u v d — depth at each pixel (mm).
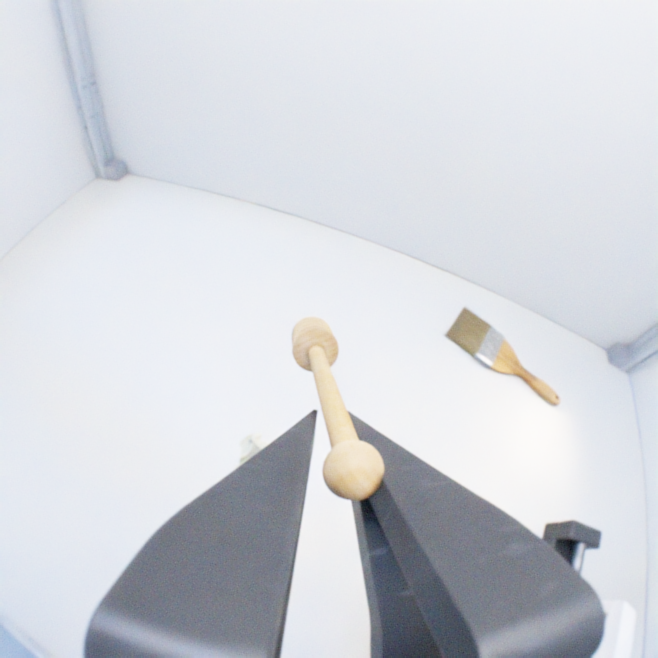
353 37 294
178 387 358
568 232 386
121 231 489
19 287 392
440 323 472
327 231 551
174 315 412
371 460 56
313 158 460
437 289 512
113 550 241
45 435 288
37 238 456
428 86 317
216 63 363
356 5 259
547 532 296
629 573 265
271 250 505
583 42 195
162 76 394
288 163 481
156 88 414
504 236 444
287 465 59
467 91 304
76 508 254
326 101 378
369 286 491
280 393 375
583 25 181
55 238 461
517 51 239
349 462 55
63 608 189
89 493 267
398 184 449
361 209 508
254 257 491
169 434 325
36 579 197
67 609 190
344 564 276
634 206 302
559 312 503
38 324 364
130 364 362
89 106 433
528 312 524
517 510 323
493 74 273
